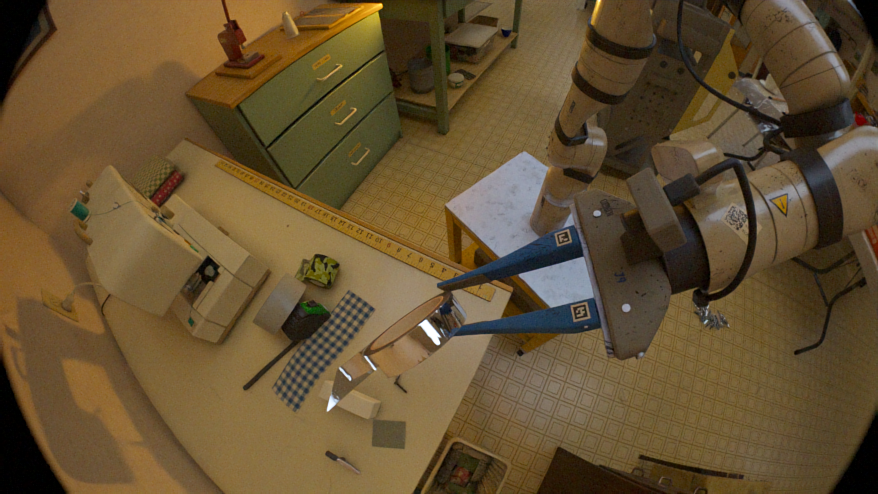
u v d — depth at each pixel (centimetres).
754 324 107.6
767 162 169.4
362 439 40.0
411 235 145.4
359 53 115.2
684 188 12.7
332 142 125.4
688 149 13.0
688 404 94.4
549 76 221.0
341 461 36.9
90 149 56.8
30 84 24.4
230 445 37.8
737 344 104.2
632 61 30.0
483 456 87.5
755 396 88.8
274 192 67.4
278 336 49.1
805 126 12.4
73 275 49.5
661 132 121.5
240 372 45.2
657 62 96.8
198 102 85.7
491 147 176.1
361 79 124.3
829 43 7.9
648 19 25.0
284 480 35.5
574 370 108.4
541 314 20.4
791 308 107.7
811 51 9.2
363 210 154.7
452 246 99.7
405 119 194.3
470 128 186.3
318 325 48.9
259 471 35.9
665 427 91.1
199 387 43.0
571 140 46.1
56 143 43.1
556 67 229.7
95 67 47.4
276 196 66.7
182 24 70.0
